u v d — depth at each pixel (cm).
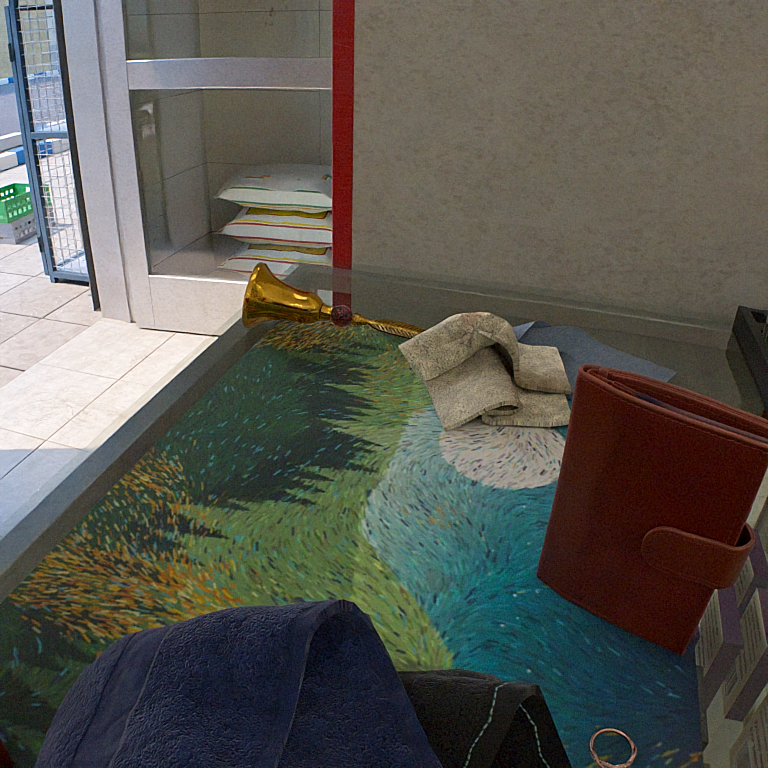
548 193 67.5
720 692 69.7
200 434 45.8
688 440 25.1
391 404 49.5
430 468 42.8
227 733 20.3
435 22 62.8
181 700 21.1
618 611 30.8
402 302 78.7
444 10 62.0
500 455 44.0
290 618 22.1
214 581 34.0
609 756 25.1
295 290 59.2
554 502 31.8
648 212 65.1
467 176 69.4
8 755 23.8
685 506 26.3
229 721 20.7
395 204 73.3
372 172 72.4
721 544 25.8
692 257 65.7
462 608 32.6
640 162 63.1
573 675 28.8
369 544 36.7
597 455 28.5
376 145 70.8
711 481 25.1
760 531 74.0
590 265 69.7
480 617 32.1
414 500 40.0
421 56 64.9
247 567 34.9
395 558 35.7
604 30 58.3
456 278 75.2
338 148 71.8
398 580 34.3
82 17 216.9
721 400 71.7
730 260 64.5
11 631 30.2
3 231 366.1
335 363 55.0
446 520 38.4
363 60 66.8
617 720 26.6
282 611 22.6
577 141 64.1
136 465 42.5
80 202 262.0
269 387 51.5
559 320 70.2
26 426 205.0
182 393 52.8
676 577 28.0
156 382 231.0
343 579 34.3
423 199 72.1
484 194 69.7
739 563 26.0
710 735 64.9
